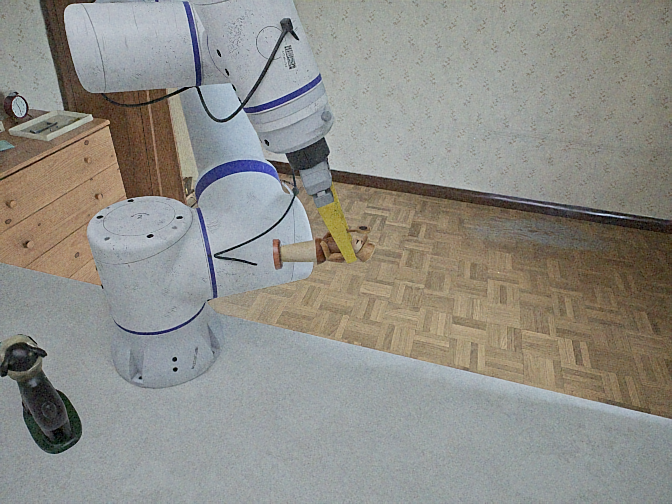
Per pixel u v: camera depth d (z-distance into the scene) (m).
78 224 2.084
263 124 0.539
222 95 0.918
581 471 0.716
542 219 3.105
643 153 2.806
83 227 2.117
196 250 0.737
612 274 2.632
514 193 3.157
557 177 3.021
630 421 0.792
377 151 3.265
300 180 3.470
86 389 0.813
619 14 2.477
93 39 0.533
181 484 0.683
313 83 0.528
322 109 0.534
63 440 0.720
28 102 2.244
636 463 0.730
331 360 0.882
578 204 3.078
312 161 0.577
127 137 2.384
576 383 1.995
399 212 3.130
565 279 2.582
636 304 2.427
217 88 0.924
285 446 0.736
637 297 2.473
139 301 0.732
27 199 1.810
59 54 2.272
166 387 0.821
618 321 2.318
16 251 1.805
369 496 0.676
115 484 0.680
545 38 2.626
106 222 0.723
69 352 0.880
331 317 2.283
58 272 2.024
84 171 2.062
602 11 2.490
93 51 0.536
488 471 0.712
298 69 0.510
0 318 0.949
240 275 0.770
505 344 2.169
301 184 3.419
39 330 0.924
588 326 2.283
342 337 2.175
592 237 2.941
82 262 2.150
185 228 0.727
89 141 2.059
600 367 2.072
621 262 2.729
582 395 1.945
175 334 0.790
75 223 2.066
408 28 2.791
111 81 0.566
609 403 1.916
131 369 0.813
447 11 2.687
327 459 0.720
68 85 2.338
